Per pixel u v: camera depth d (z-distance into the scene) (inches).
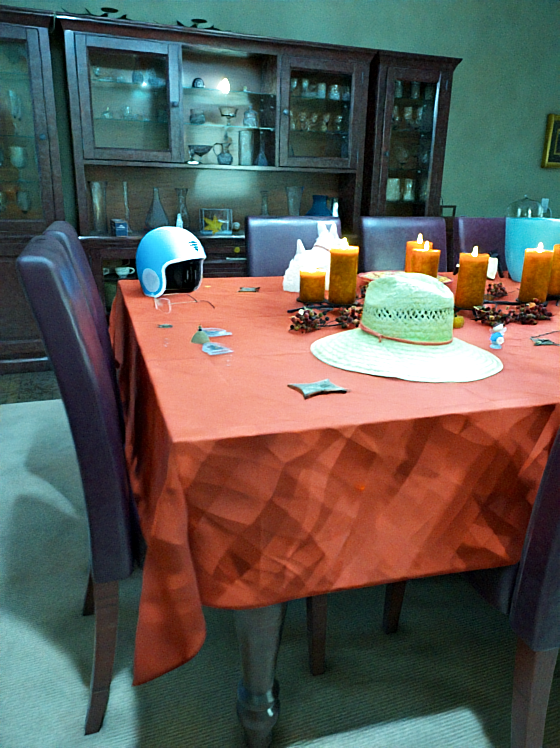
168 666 33.62
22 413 113.80
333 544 36.37
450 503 38.17
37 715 49.60
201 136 149.20
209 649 56.95
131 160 133.53
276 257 93.04
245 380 41.67
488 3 167.00
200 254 70.31
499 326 51.11
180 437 31.60
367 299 48.46
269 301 70.80
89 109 127.59
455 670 55.17
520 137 183.46
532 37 174.89
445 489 37.74
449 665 55.73
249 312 64.32
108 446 41.07
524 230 85.02
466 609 63.21
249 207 158.78
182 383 40.58
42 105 124.34
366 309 48.05
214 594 35.20
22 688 52.20
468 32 167.43
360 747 47.39
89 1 133.63
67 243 56.30
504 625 61.04
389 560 37.94
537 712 39.99
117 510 42.70
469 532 39.20
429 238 101.14
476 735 48.69
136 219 149.54
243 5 144.97
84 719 49.31
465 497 38.38
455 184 180.27
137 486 47.58
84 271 58.83
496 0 167.58
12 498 83.25
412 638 58.95
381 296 46.95
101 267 133.60
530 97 180.56
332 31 154.21
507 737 48.59
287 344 51.52
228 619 60.92
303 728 48.91
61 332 37.79
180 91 133.17
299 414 35.57
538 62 178.01
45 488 86.14
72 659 55.44
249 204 158.54
